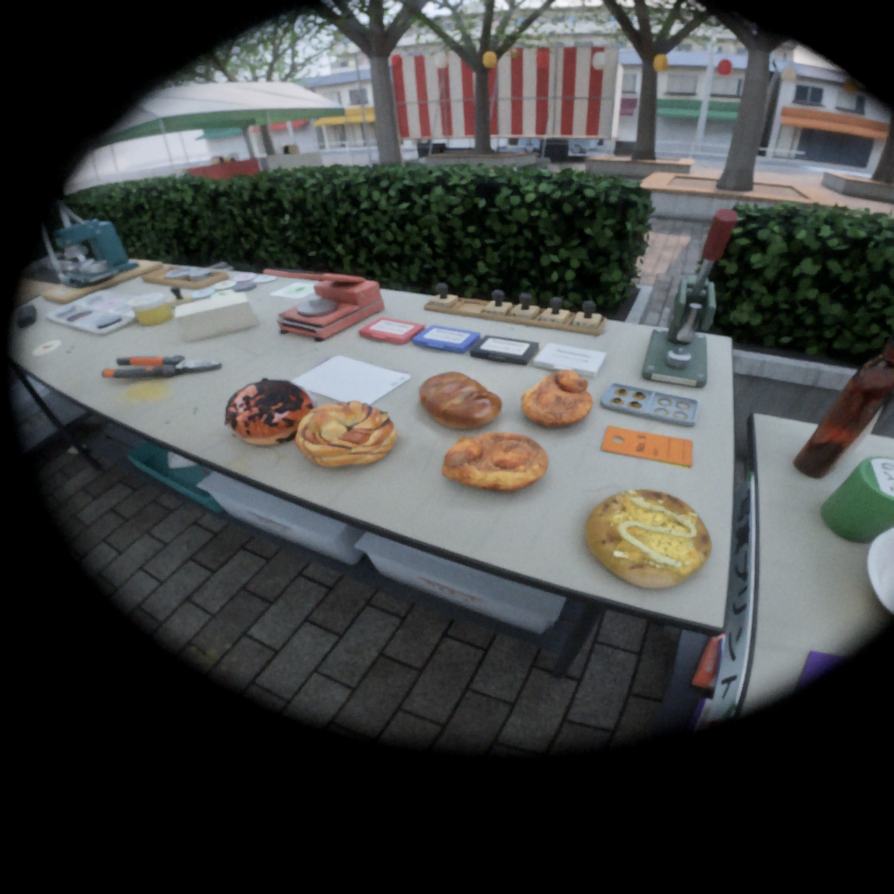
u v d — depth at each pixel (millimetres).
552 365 647
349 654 808
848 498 361
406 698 730
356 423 465
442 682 763
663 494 404
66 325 838
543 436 517
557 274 1217
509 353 673
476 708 714
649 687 743
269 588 940
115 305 916
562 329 775
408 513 414
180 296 895
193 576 951
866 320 980
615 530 371
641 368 657
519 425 535
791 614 309
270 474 458
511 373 646
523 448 445
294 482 449
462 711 707
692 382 601
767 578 341
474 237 1245
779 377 1103
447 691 745
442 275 1362
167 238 1771
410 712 703
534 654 818
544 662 802
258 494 878
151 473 1088
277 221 1464
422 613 901
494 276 1304
